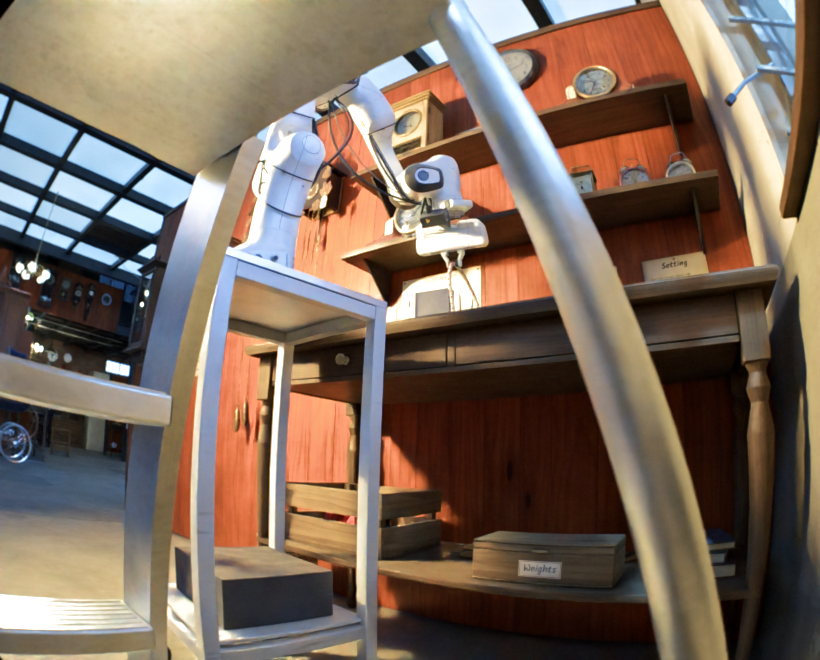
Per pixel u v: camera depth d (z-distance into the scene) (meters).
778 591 0.738
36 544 1.292
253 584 0.716
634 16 1.483
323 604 0.815
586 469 1.268
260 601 0.716
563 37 1.647
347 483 1.524
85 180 4.189
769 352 0.665
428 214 1.188
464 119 1.815
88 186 4.514
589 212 1.309
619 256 1.356
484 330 0.991
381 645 1.134
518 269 1.533
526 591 0.808
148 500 0.299
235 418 2.021
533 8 2.508
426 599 1.422
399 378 1.109
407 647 1.130
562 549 0.832
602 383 0.131
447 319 0.993
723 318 0.733
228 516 2.051
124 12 0.163
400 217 1.660
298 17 0.194
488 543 0.915
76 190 4.548
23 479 2.654
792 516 0.717
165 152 0.296
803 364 0.664
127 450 2.843
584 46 1.583
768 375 1.041
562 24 1.655
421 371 1.054
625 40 1.488
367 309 0.958
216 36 0.198
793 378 0.756
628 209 1.270
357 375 1.150
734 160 1.067
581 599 0.748
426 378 1.098
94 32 0.169
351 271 1.941
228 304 0.721
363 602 0.829
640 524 0.119
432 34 0.210
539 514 1.307
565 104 1.340
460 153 1.618
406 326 1.047
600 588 0.771
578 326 0.138
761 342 0.677
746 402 0.993
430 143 1.720
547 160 0.153
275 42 0.209
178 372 0.299
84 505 2.429
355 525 1.135
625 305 0.137
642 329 0.814
